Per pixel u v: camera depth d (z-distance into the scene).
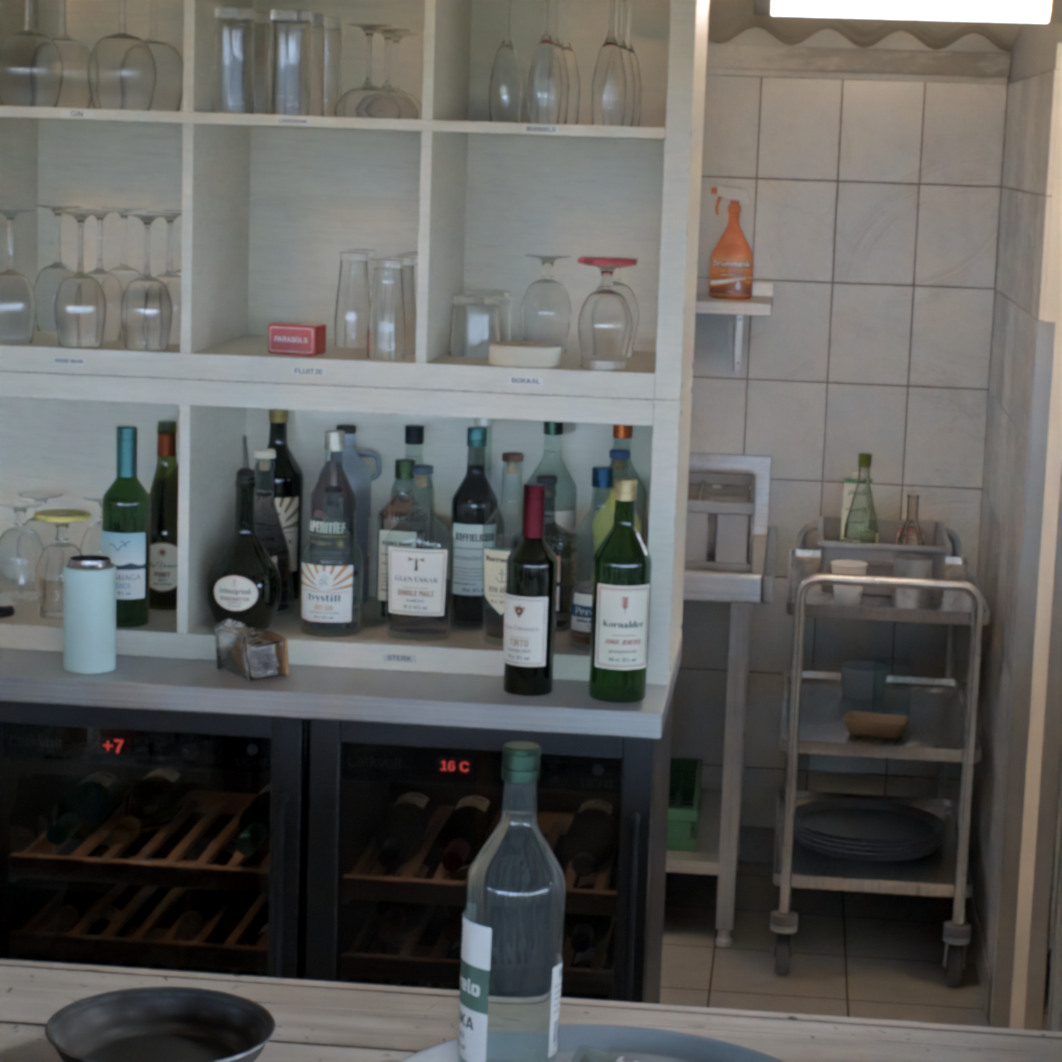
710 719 6.426
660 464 3.635
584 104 3.949
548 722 3.526
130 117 3.645
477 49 3.954
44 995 2.421
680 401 3.628
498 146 3.973
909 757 5.478
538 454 4.041
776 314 6.252
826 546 5.663
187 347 3.687
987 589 5.963
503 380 3.642
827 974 5.608
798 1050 2.341
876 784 6.405
